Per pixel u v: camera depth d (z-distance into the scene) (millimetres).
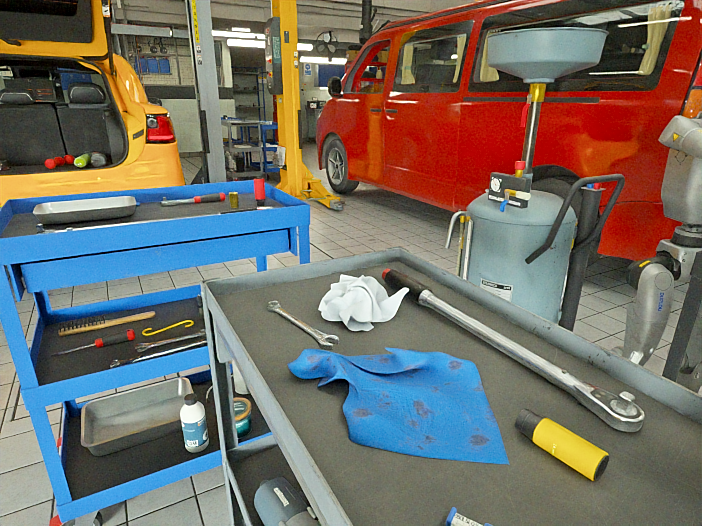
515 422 469
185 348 1243
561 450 429
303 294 808
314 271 884
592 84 2625
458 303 778
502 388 550
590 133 2668
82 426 1390
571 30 1333
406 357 566
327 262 892
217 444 1410
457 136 3637
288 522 725
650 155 2411
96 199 1282
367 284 737
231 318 718
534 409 513
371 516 380
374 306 698
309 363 549
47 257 955
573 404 522
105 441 1330
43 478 1457
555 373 547
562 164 2859
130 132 2749
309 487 411
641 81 2401
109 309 1473
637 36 3409
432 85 3831
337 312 736
